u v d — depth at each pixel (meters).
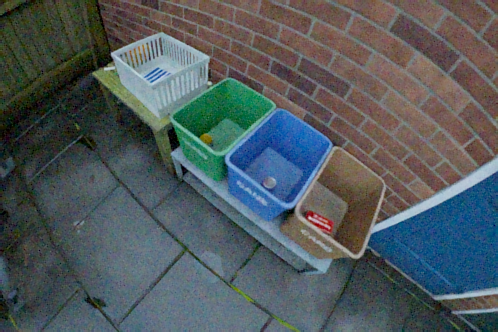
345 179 0.913
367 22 0.466
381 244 1.109
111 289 0.845
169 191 1.192
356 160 0.811
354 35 0.519
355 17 0.477
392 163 0.733
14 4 0.643
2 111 1.006
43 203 0.959
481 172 0.463
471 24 0.276
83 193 1.065
